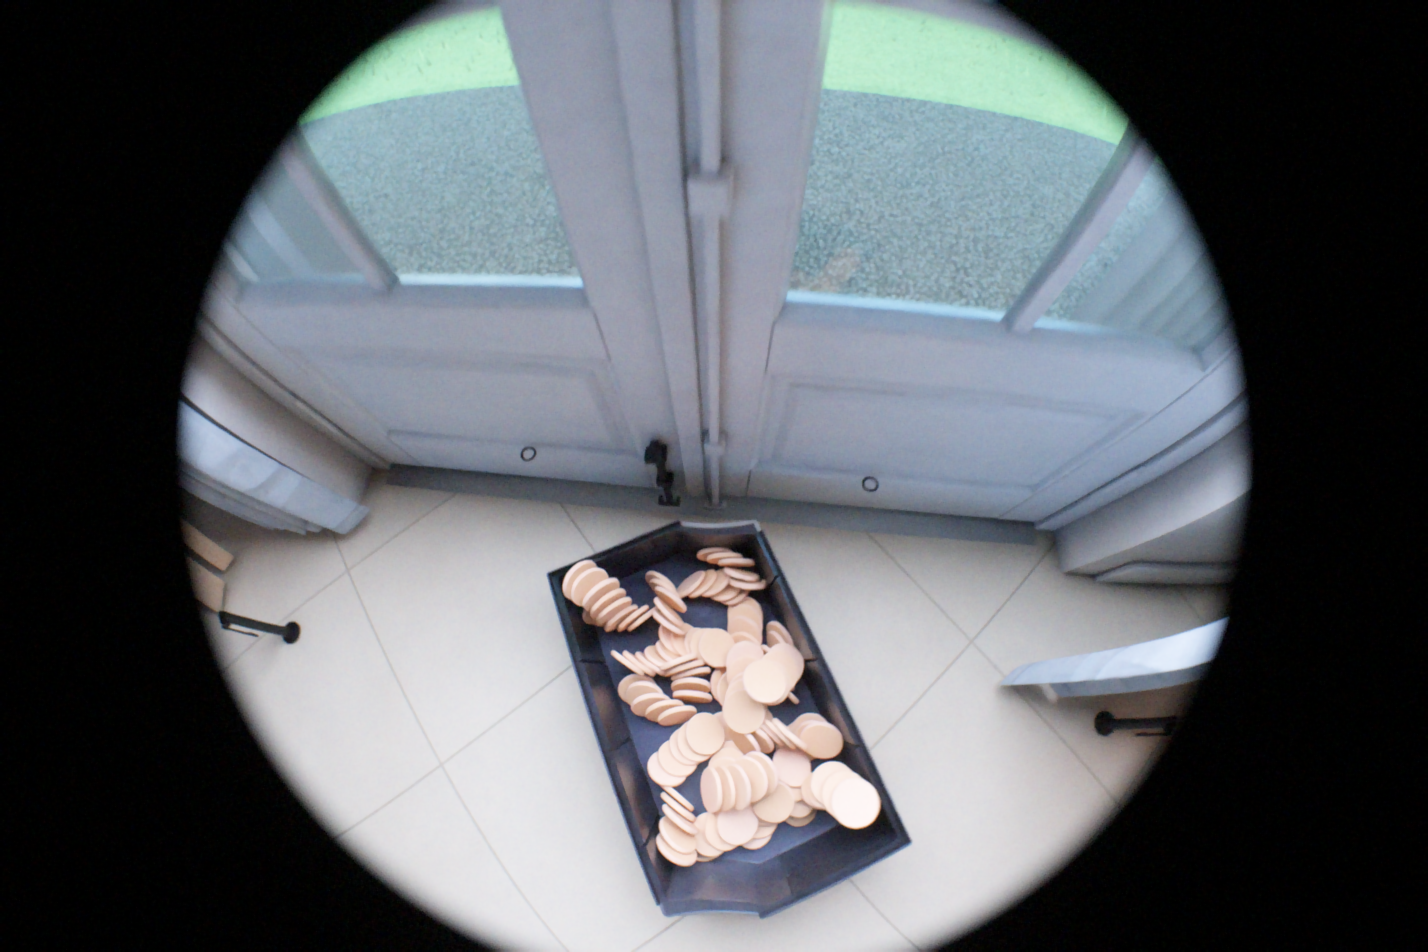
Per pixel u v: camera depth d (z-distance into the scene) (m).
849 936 0.569
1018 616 0.765
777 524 0.842
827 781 0.574
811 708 0.710
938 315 0.417
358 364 0.567
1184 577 0.727
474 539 0.834
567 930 0.575
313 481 0.692
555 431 0.689
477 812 0.647
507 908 0.585
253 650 0.737
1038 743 0.677
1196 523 0.528
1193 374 0.405
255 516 0.714
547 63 0.239
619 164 0.298
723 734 0.667
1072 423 0.525
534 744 0.692
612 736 0.596
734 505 0.853
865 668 0.737
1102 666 0.504
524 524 0.846
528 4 0.208
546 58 0.236
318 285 0.449
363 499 0.868
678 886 0.531
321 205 0.345
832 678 0.590
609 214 0.335
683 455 0.688
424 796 0.653
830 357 0.463
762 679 0.611
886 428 0.585
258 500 0.627
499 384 0.582
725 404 0.561
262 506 0.676
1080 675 0.529
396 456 0.840
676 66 0.233
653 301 0.415
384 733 0.691
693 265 0.373
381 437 0.764
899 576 0.800
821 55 0.234
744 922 0.585
